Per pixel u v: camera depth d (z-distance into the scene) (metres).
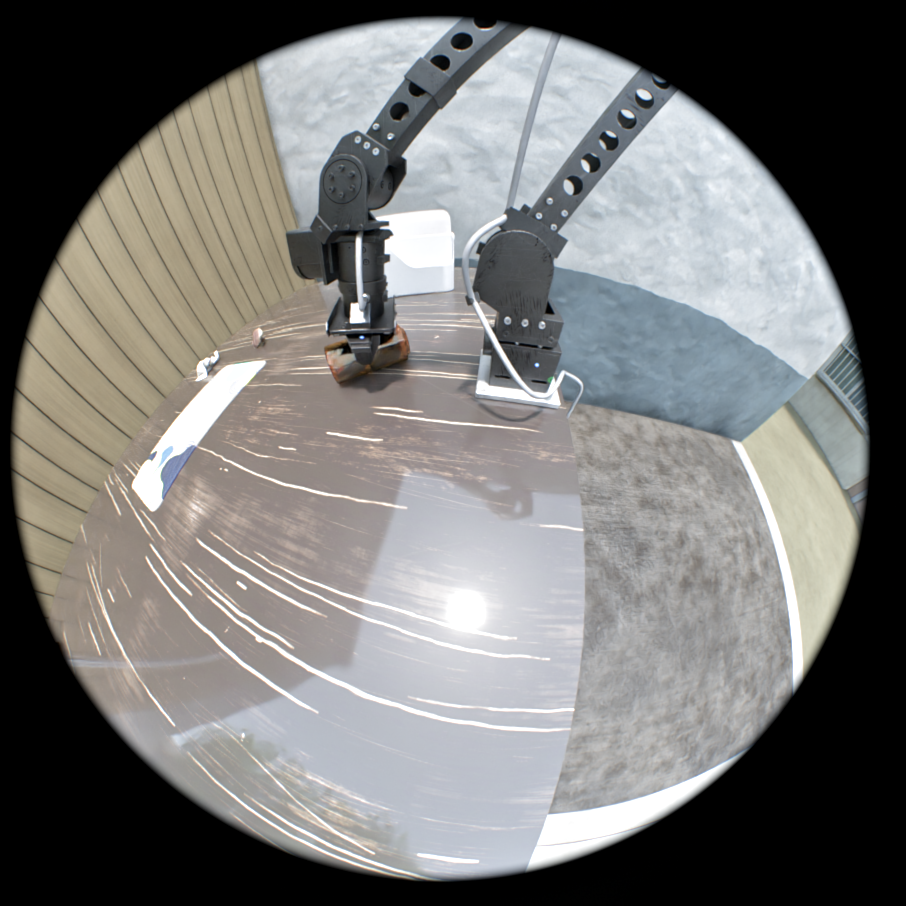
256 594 0.159
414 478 0.230
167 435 0.315
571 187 0.530
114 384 0.291
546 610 0.148
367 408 0.296
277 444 0.270
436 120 0.396
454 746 0.089
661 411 1.337
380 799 0.056
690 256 0.523
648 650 0.597
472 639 0.141
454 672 0.126
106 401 0.273
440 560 0.181
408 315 0.480
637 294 0.807
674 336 0.881
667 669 0.509
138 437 0.338
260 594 0.159
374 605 0.160
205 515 0.208
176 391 0.444
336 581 0.171
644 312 0.863
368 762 0.078
